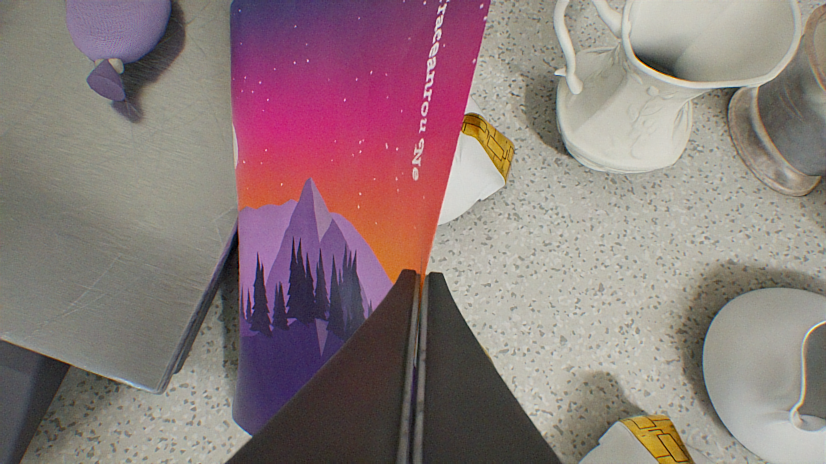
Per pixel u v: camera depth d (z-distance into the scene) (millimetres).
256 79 231
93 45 280
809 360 303
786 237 334
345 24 190
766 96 323
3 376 258
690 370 306
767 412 261
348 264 190
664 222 333
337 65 193
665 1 263
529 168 340
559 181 339
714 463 264
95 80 274
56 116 287
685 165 346
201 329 300
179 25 308
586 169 342
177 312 259
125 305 259
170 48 303
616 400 299
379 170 165
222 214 275
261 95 229
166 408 287
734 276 325
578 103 302
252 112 235
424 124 141
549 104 355
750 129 349
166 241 269
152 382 248
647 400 300
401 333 101
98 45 279
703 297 320
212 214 275
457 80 129
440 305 114
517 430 77
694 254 328
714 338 291
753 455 294
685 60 283
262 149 231
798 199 343
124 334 254
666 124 286
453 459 70
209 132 289
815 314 267
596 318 313
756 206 340
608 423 295
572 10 380
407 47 156
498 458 71
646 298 318
